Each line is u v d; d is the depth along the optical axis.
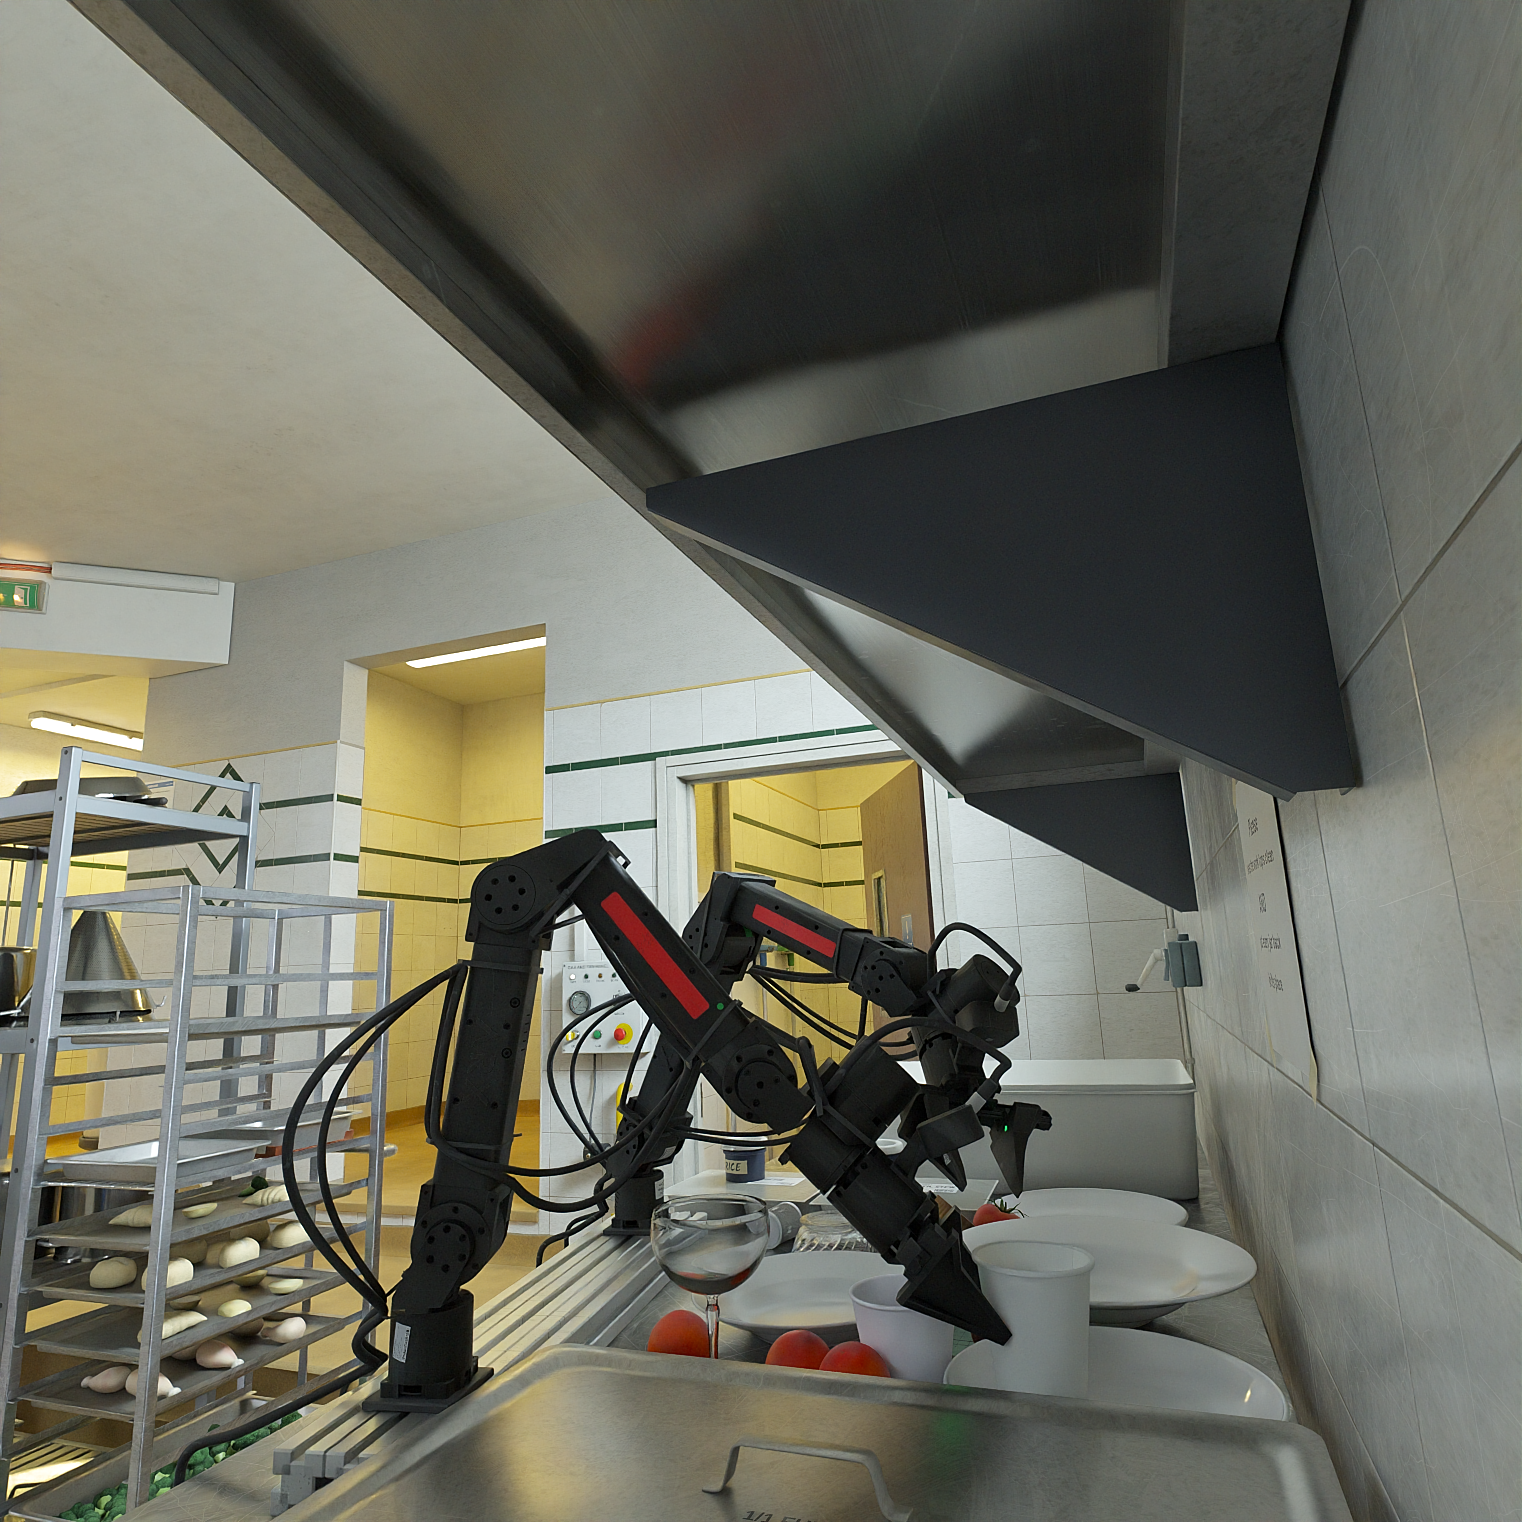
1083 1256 0.735
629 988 0.846
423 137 0.348
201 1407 2.188
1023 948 2.834
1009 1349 0.694
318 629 4.083
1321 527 0.414
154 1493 1.927
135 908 2.177
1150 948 2.715
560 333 0.456
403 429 3.182
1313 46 0.296
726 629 3.392
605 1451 0.578
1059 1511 0.495
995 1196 1.458
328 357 2.806
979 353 0.483
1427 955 0.336
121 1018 2.365
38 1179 1.924
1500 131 0.211
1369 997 0.429
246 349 2.757
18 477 3.376
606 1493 0.530
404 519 3.791
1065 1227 1.088
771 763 3.223
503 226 0.390
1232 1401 0.726
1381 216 0.293
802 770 3.269
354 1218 3.466
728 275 0.423
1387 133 0.280
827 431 0.548
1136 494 0.446
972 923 2.899
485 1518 0.510
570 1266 1.046
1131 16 0.314
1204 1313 0.944
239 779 4.070
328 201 0.336
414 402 3.038
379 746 5.544
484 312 0.440
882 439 0.497
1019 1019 2.801
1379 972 0.406
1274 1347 1.070
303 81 0.325
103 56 1.886
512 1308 0.917
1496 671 0.248
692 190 0.376
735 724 3.302
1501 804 0.255
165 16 0.294
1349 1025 0.477
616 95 0.335
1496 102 0.212
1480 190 0.225
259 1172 2.399
